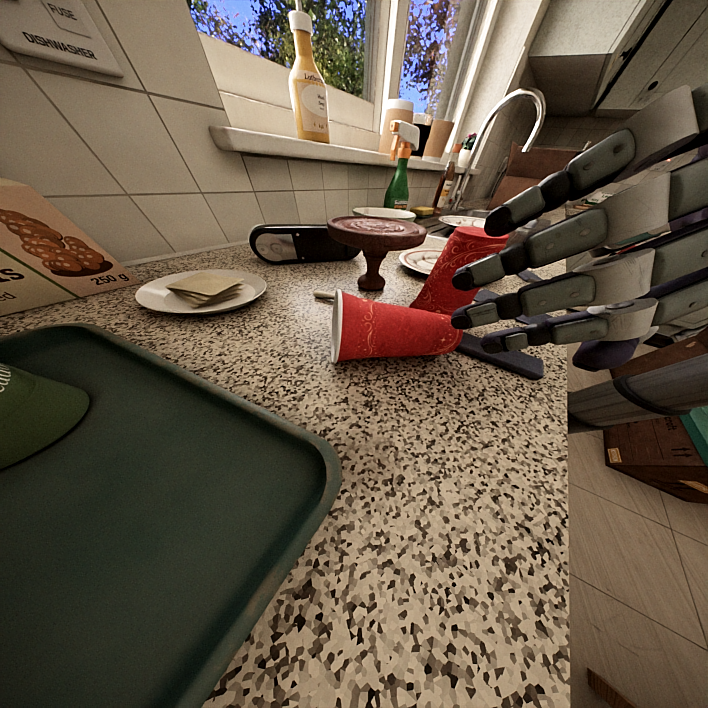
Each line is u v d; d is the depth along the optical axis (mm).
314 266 340
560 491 121
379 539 99
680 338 1818
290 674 72
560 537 106
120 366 153
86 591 77
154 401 135
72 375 144
